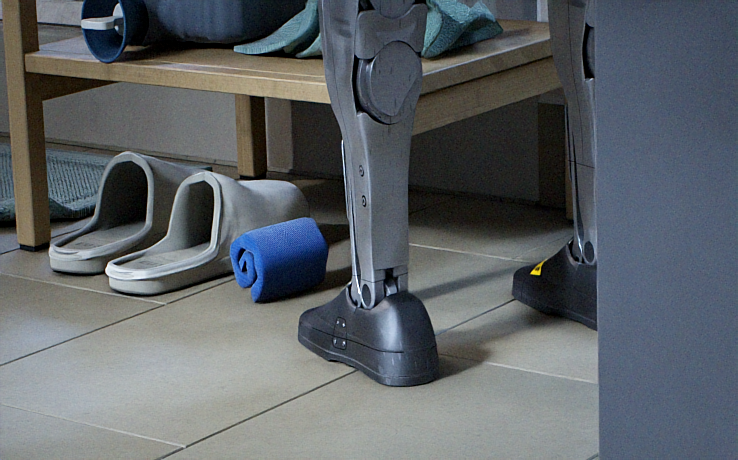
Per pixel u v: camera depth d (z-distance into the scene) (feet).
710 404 2.078
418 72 6.172
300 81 6.985
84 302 7.206
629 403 2.133
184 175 7.875
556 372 6.295
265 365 6.472
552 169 8.122
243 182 7.660
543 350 6.501
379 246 6.280
